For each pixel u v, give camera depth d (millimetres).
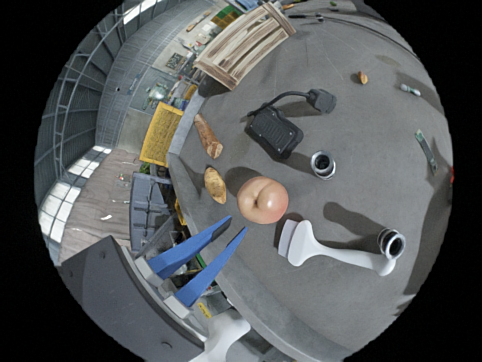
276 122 225
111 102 3538
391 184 99
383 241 74
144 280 55
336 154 172
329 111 175
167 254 83
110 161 3591
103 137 4004
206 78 572
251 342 356
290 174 224
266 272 206
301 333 84
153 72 4318
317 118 203
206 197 392
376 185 119
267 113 242
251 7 393
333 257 128
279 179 237
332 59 177
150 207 1506
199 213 335
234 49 307
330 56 180
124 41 1871
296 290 155
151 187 1354
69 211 843
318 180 187
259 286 192
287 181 225
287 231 192
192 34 4144
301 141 220
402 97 68
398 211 82
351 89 153
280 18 211
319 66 204
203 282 73
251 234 252
